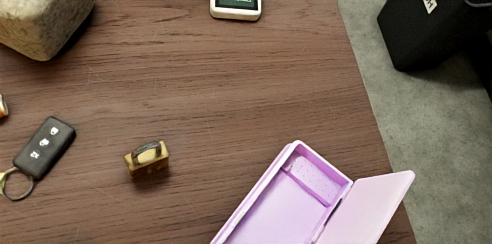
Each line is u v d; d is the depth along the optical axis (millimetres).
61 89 532
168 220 494
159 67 566
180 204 504
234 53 594
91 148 511
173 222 495
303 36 624
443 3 1254
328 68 611
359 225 436
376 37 1600
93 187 494
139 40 577
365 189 483
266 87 582
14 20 455
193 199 508
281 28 623
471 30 1324
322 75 605
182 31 593
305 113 577
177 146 530
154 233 486
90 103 532
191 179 517
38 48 499
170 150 526
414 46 1420
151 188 505
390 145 1437
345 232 447
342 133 575
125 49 568
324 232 483
